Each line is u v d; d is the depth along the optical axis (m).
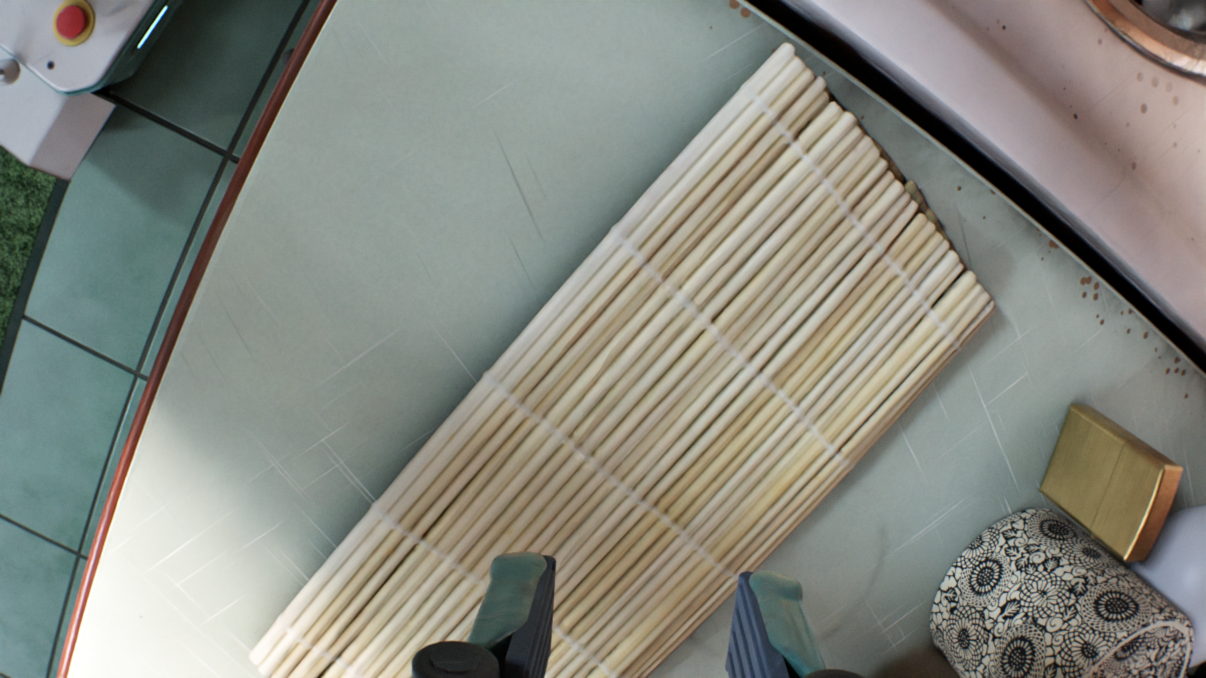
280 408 0.250
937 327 0.285
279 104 0.224
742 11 0.247
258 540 0.261
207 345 0.238
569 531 0.278
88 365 1.080
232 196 0.228
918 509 0.324
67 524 1.137
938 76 0.255
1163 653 0.280
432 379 0.259
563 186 0.251
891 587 0.334
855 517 0.317
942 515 0.329
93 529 1.151
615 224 0.250
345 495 0.264
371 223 0.240
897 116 0.270
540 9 0.233
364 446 0.260
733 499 0.290
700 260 0.260
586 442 0.269
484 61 0.234
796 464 0.290
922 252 0.279
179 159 1.035
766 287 0.268
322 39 0.221
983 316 0.289
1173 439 0.357
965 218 0.289
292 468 0.256
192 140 1.032
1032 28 0.265
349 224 0.239
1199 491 0.377
